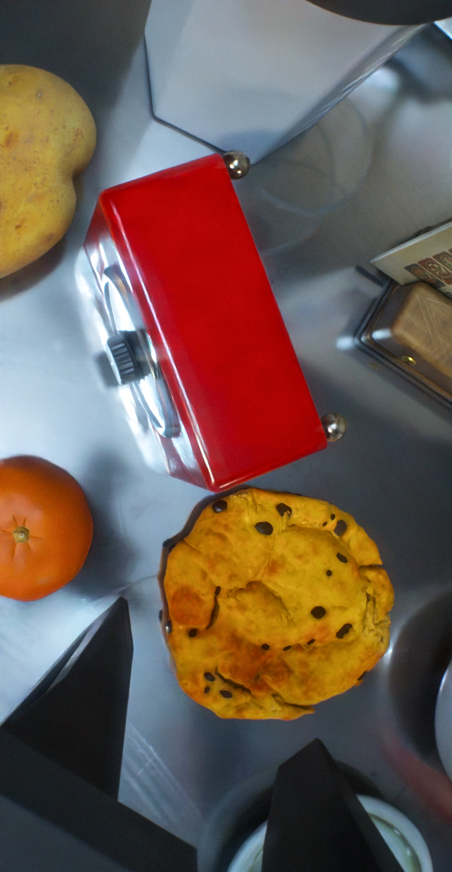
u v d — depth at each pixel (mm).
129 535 358
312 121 351
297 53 258
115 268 300
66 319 353
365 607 359
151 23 336
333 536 364
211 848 366
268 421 291
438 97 387
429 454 386
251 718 354
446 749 353
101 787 93
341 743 379
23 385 349
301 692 352
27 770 65
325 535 359
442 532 388
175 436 313
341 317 377
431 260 333
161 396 295
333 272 377
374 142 381
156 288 283
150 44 344
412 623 385
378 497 381
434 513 387
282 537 351
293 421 293
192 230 285
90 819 66
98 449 356
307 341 374
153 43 337
